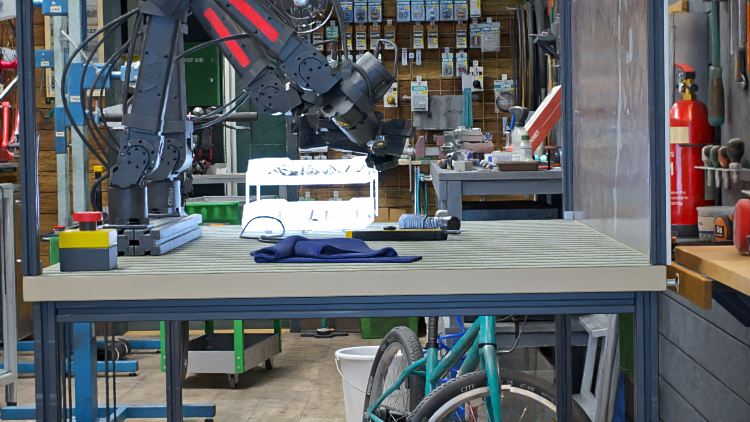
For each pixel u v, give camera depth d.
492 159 5.542
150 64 2.715
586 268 2.305
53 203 9.365
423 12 9.164
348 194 9.330
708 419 4.070
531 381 4.124
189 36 11.809
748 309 3.069
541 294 2.317
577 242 2.824
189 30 11.807
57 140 8.062
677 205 3.836
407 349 4.725
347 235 2.990
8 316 6.863
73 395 7.171
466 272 2.307
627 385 5.637
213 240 3.072
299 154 9.326
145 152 2.712
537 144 6.947
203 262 2.516
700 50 3.987
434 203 9.322
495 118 9.296
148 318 2.327
